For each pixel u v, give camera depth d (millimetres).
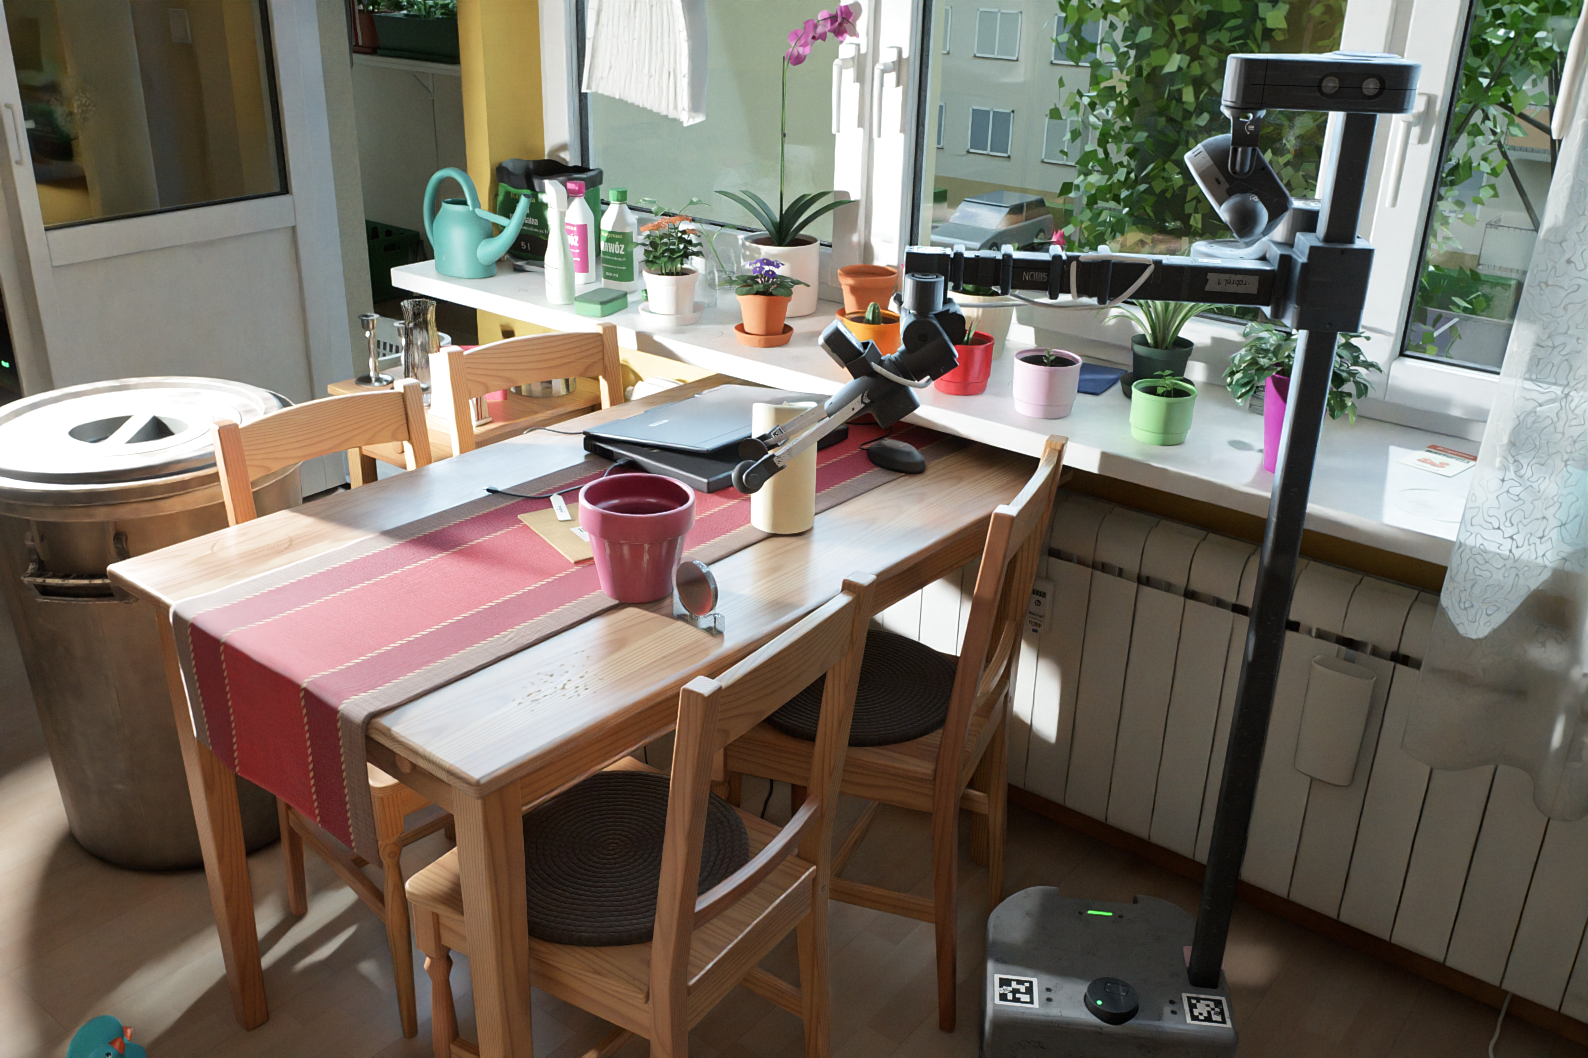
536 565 1801
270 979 2157
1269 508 1707
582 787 1839
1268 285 1607
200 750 1850
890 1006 2140
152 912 2293
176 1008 2094
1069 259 1620
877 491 2071
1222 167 1454
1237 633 2136
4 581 2197
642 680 1538
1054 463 1937
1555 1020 2118
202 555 1805
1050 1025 1905
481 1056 1590
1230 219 1431
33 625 2184
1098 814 2403
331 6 3718
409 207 5988
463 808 1444
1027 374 2128
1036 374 2118
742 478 1622
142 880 2367
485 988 1533
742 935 1600
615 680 1537
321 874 2396
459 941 1661
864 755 1952
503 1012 1537
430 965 1699
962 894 2394
